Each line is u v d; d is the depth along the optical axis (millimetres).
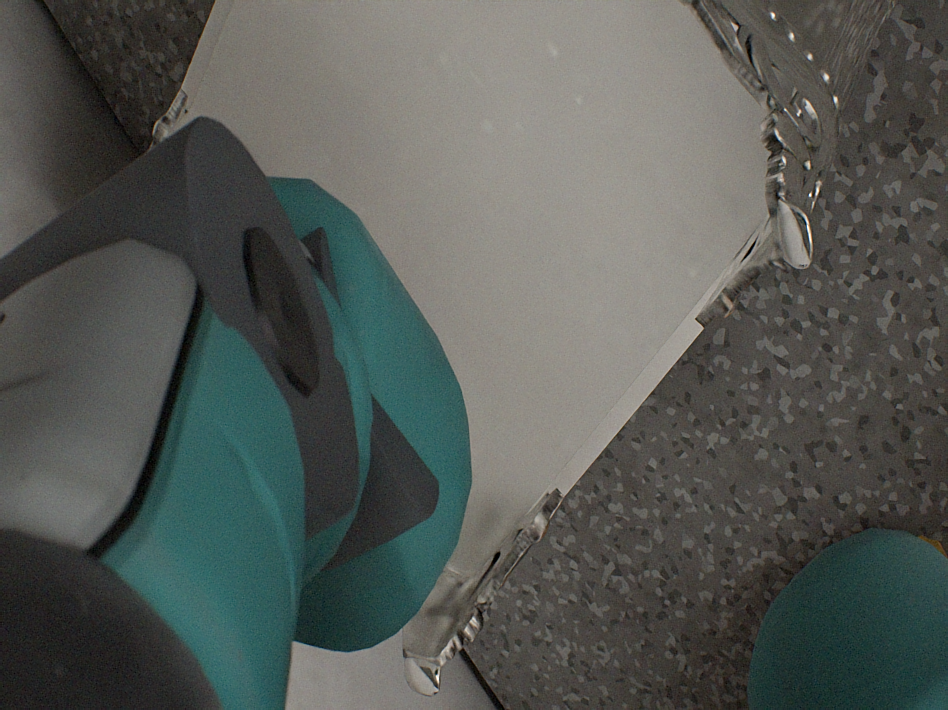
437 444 124
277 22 270
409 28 257
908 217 316
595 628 425
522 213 264
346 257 116
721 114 235
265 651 72
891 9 267
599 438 279
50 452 66
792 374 351
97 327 75
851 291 332
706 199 244
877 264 326
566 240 262
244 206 96
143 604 65
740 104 232
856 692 133
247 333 88
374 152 274
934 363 330
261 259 94
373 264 117
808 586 145
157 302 79
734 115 234
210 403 78
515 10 244
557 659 439
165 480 70
